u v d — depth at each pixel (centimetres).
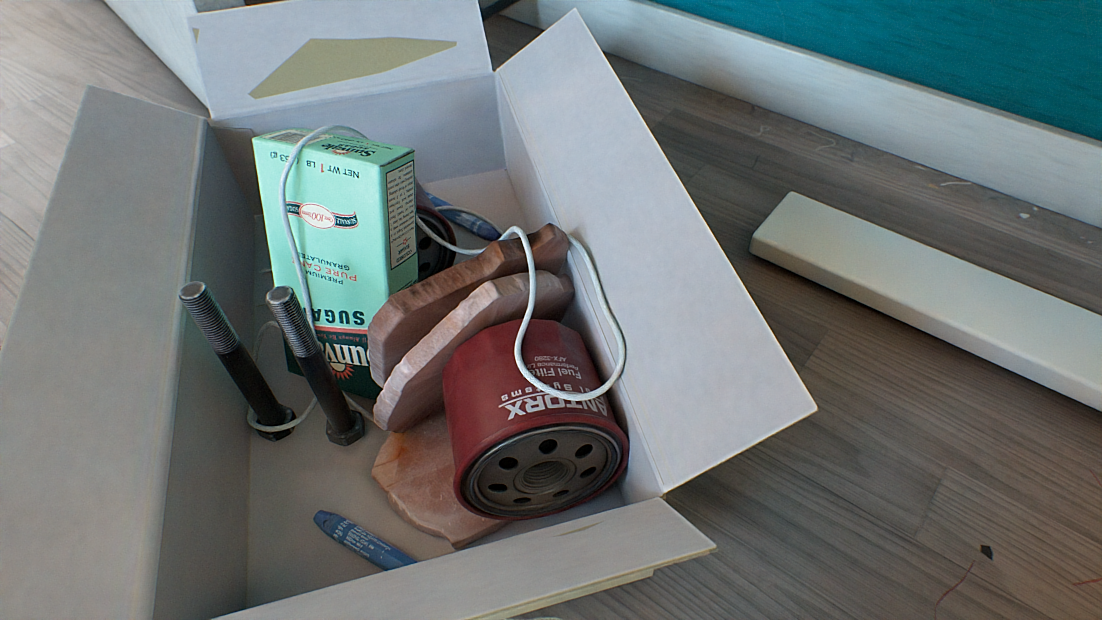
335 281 44.6
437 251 54.5
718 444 33.7
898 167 67.1
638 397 37.3
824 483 45.9
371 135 61.4
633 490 41.5
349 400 49.3
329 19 57.2
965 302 51.8
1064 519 43.9
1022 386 50.4
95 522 32.3
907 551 42.8
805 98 70.3
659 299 39.5
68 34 88.4
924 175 66.2
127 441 35.6
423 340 40.9
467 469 37.4
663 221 42.0
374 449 48.2
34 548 30.4
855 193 64.7
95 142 48.3
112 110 51.3
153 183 48.5
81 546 31.4
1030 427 48.2
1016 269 58.0
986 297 52.1
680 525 29.2
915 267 54.3
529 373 37.7
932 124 64.1
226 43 56.0
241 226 59.1
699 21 72.4
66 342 37.5
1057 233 60.7
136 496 34.0
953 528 43.7
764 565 42.5
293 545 43.7
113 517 32.8
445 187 66.3
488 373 38.7
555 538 30.8
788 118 72.8
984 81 60.3
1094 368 47.7
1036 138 59.5
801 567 42.3
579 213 46.3
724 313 36.8
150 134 51.7
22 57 84.8
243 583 42.0
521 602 25.0
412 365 40.9
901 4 60.5
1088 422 48.4
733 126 72.1
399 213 42.9
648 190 43.8
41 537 30.8
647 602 41.2
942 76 62.1
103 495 33.3
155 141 51.4
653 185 43.8
